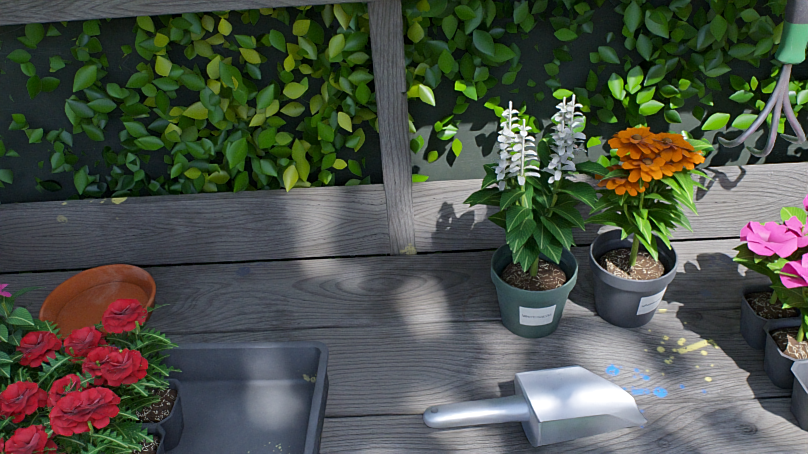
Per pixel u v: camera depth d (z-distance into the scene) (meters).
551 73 0.889
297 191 0.952
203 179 0.973
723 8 0.860
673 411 0.758
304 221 0.972
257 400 0.801
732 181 0.935
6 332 0.664
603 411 0.761
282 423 0.773
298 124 0.984
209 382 0.825
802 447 0.712
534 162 1.002
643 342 0.842
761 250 0.731
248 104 0.965
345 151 1.010
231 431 0.768
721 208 0.961
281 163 0.926
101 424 0.593
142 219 0.969
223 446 0.753
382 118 0.877
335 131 0.964
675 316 0.873
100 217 0.967
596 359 0.825
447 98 0.961
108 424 0.629
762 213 0.966
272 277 0.981
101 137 0.967
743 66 0.934
